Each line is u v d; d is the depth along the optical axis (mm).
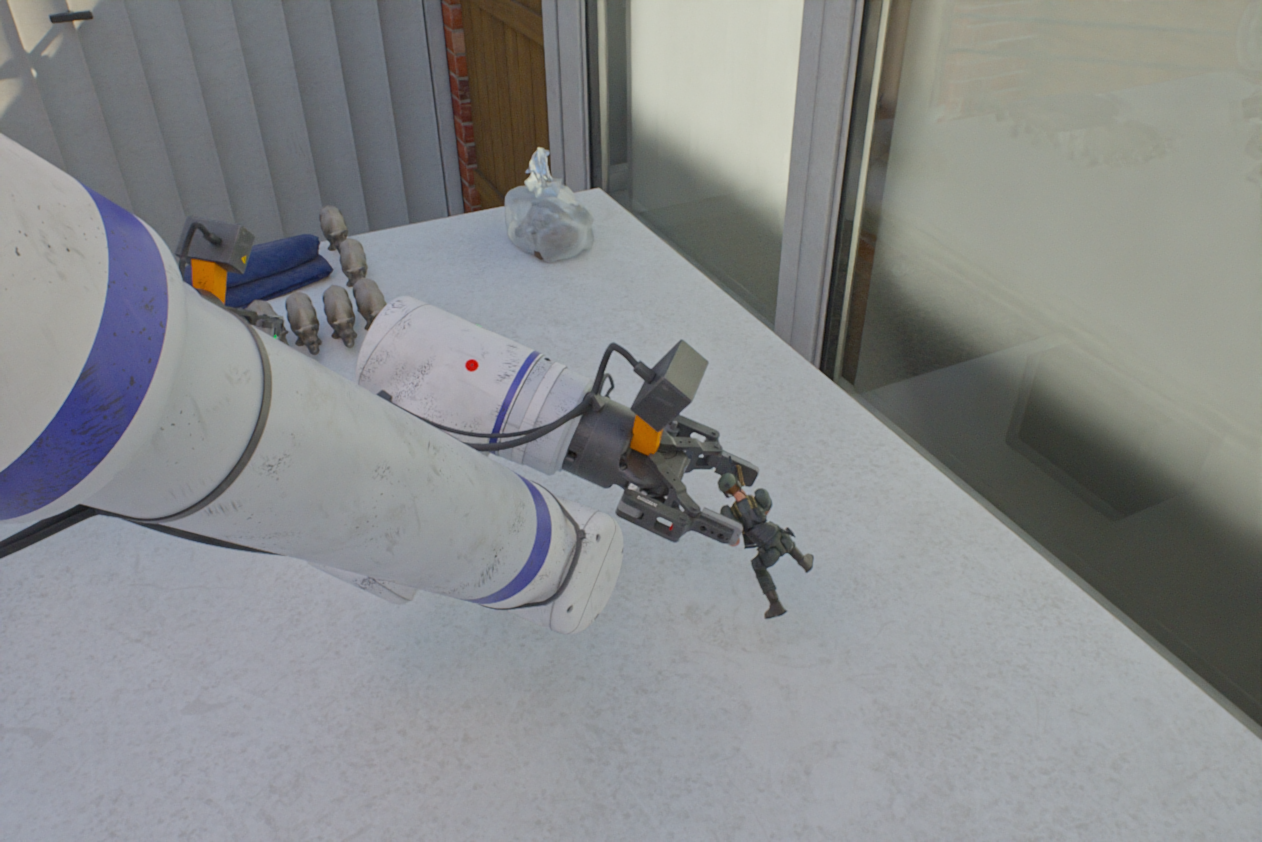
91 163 2931
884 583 969
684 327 1388
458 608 946
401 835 750
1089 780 784
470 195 3396
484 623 930
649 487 825
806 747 813
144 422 337
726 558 1001
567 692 862
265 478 420
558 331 1382
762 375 1284
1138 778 785
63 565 998
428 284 1503
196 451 382
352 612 943
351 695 861
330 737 825
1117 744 812
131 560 1004
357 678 876
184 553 1012
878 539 1022
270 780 791
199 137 3029
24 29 2680
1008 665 883
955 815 760
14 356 289
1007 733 822
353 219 3389
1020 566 987
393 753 811
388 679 875
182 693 863
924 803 769
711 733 826
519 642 910
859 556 1001
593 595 754
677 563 995
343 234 1566
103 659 896
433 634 919
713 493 1086
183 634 920
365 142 3268
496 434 776
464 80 3175
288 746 817
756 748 813
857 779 788
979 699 852
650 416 789
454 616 938
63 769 799
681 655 896
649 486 825
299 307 1324
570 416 802
